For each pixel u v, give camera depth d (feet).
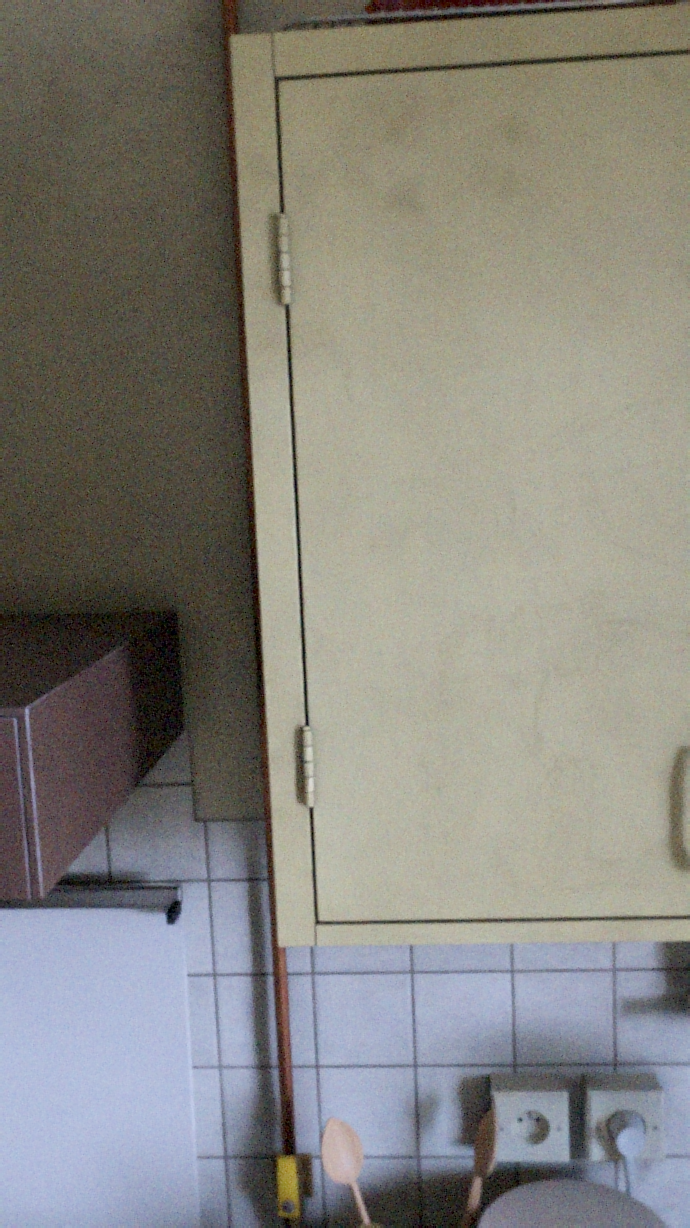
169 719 3.745
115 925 3.895
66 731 2.661
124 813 4.029
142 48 3.679
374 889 2.912
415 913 2.914
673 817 2.838
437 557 2.784
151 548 3.906
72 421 3.862
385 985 4.059
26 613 3.965
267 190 2.688
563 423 2.721
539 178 2.647
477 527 2.768
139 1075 3.936
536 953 4.007
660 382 2.694
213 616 3.925
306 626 2.828
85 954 3.911
